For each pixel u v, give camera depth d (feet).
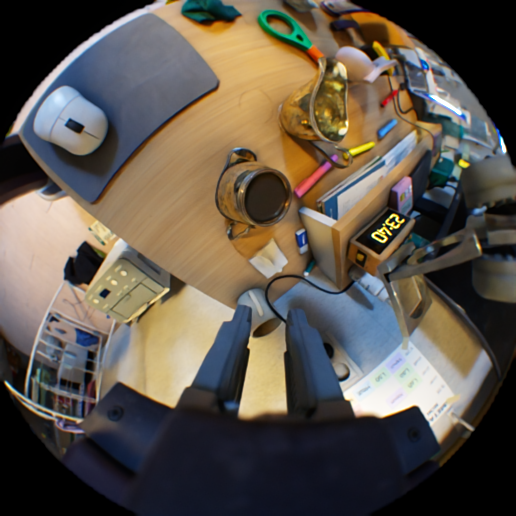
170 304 2.356
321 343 0.210
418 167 0.608
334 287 1.204
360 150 0.730
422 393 0.415
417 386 0.466
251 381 1.076
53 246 1.577
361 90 0.491
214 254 0.808
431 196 1.006
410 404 0.425
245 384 1.080
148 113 0.318
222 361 0.174
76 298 2.335
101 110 0.207
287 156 0.647
